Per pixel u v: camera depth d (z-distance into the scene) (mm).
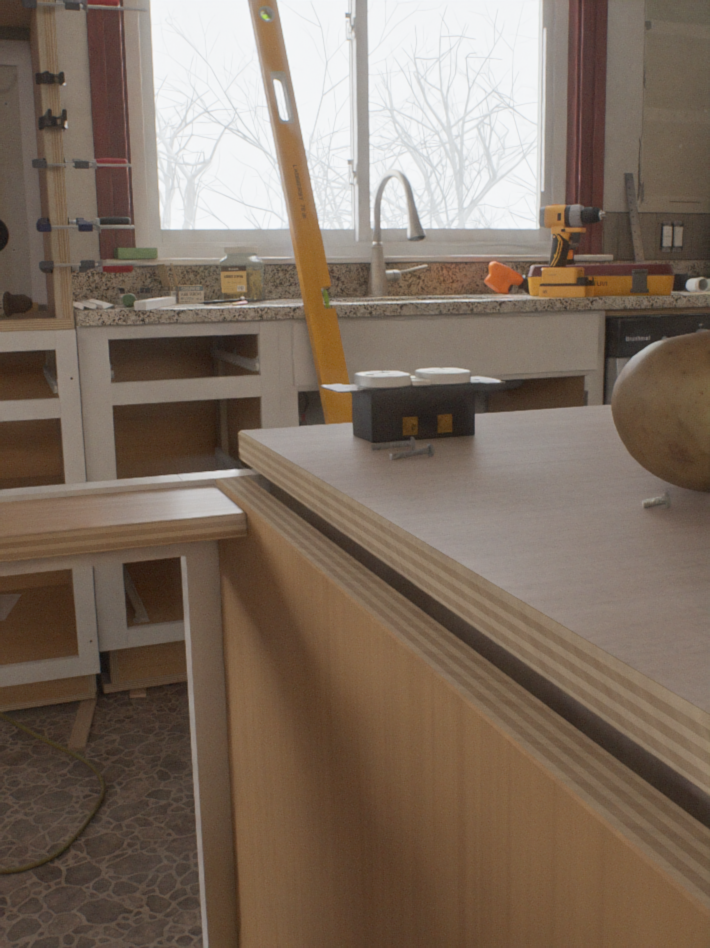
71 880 1646
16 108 2597
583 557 327
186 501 515
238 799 574
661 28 3224
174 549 558
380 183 2837
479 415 657
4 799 1909
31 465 2714
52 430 2717
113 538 469
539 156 3229
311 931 439
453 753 273
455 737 271
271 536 447
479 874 263
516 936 245
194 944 1482
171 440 2858
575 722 271
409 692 301
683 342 390
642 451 404
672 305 2621
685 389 376
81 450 2164
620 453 512
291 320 2297
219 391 2268
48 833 1789
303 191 2271
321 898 418
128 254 2669
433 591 342
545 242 3278
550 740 238
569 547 339
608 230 3281
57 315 2114
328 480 457
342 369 2252
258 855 534
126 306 2358
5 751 2107
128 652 2383
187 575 564
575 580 303
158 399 2223
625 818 203
